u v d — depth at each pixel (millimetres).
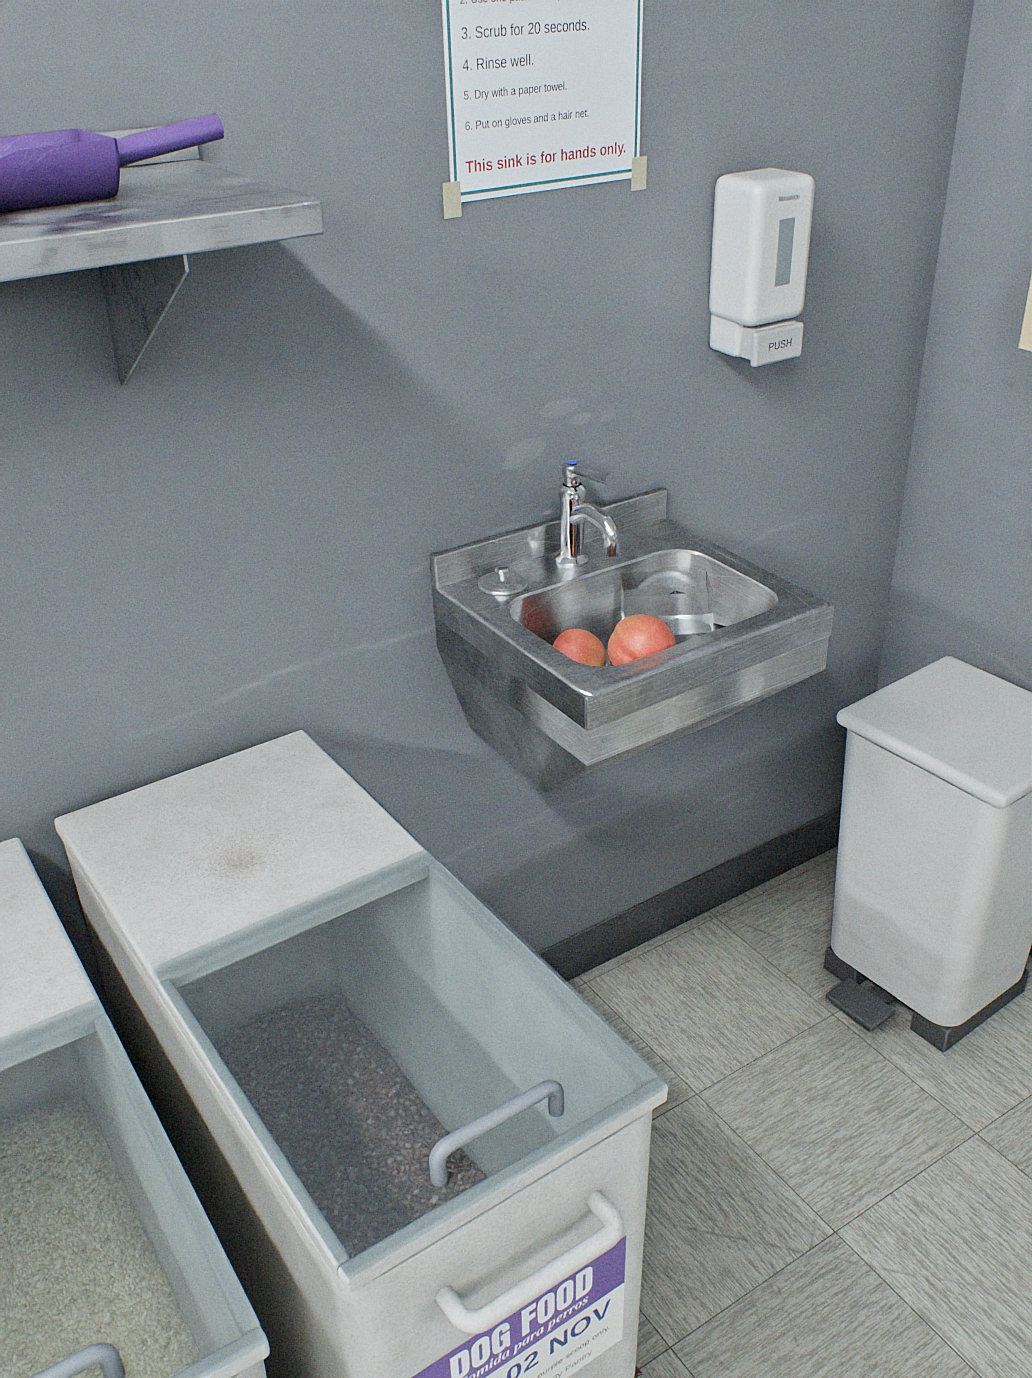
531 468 1736
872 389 2057
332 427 1539
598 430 1774
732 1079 2063
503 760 1943
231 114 1320
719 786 2277
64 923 1624
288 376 1479
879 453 2135
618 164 1606
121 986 1477
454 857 1973
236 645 1593
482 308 1586
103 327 1339
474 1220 1050
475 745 1897
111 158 1087
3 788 1498
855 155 1825
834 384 2002
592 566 1764
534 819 2039
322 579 1623
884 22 1752
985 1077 2055
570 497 1713
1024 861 1945
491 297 1587
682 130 1641
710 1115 2002
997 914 1970
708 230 1733
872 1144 1948
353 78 1375
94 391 1362
